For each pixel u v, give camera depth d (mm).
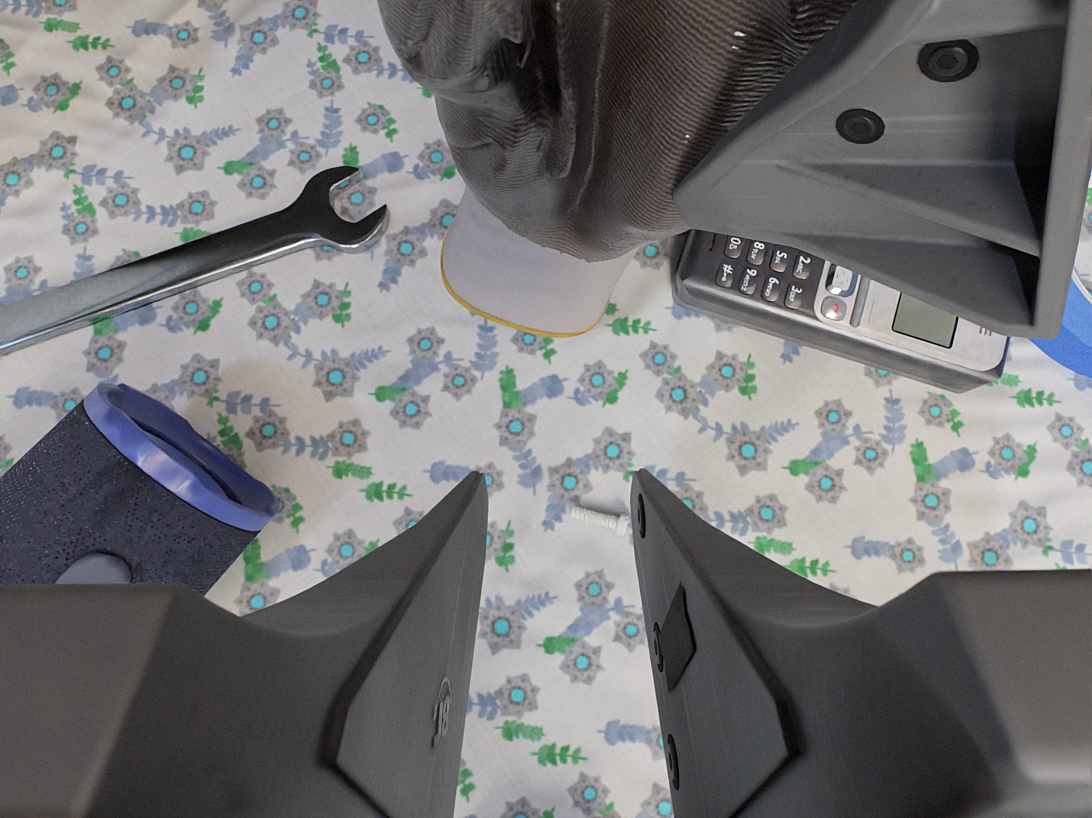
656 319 318
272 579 295
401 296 317
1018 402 315
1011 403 315
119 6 339
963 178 117
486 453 306
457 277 251
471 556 129
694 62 139
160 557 233
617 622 296
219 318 314
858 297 296
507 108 145
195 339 312
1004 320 126
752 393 313
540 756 286
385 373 311
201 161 326
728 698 78
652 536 124
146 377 309
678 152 156
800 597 80
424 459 305
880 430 312
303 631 64
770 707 64
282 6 341
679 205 165
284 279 318
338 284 318
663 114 152
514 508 303
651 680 292
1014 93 103
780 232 155
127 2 339
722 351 316
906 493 307
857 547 303
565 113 147
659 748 287
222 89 333
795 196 144
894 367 306
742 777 75
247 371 310
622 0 140
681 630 101
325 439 306
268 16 340
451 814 117
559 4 128
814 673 56
